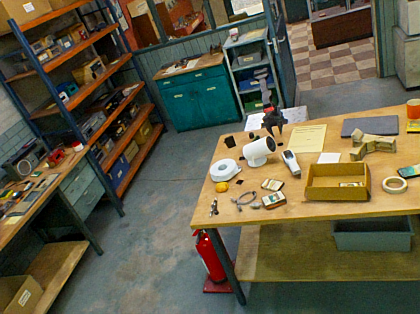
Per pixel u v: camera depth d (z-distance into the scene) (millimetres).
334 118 2225
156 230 3117
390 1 3676
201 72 4073
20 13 2821
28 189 2695
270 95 2176
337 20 5268
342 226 2218
